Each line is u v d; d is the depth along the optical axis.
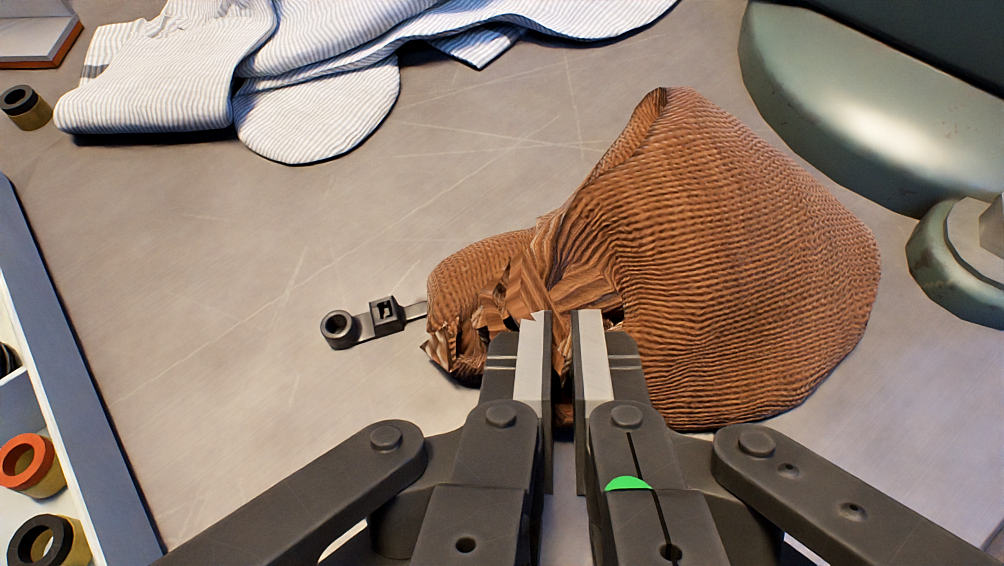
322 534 0.084
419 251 0.196
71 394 0.163
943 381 0.157
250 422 0.172
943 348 0.162
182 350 0.186
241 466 0.166
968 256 0.159
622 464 0.090
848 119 0.181
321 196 0.212
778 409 0.154
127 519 0.147
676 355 0.142
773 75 0.197
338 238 0.202
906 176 0.174
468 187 0.207
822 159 0.192
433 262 0.193
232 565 0.078
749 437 0.091
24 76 0.266
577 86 0.226
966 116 0.170
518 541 0.074
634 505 0.076
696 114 0.146
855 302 0.156
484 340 0.154
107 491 0.147
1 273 0.171
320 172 0.218
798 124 0.193
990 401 0.154
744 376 0.150
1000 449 0.148
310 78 0.236
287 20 0.245
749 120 0.209
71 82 0.261
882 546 0.074
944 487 0.145
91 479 0.144
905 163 0.173
